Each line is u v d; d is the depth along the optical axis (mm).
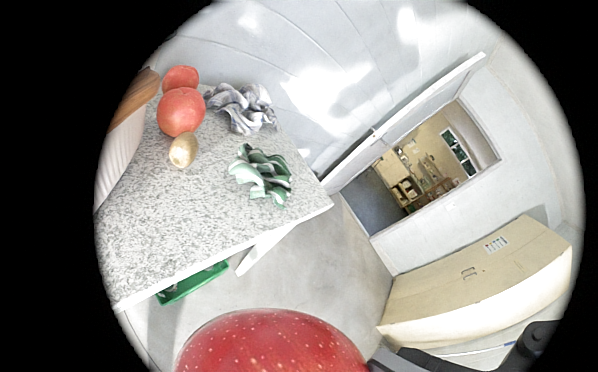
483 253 1193
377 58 493
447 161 4090
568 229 565
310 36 291
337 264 1491
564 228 639
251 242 192
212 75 239
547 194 833
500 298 707
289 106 538
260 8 139
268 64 320
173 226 118
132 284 57
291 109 560
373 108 909
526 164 944
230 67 255
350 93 660
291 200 281
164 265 94
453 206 1523
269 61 311
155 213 104
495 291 756
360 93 696
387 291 1852
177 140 119
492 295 752
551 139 547
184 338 396
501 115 958
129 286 53
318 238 1496
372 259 1994
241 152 209
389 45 433
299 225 1407
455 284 1162
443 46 494
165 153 132
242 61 261
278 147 335
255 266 923
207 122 210
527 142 865
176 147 119
